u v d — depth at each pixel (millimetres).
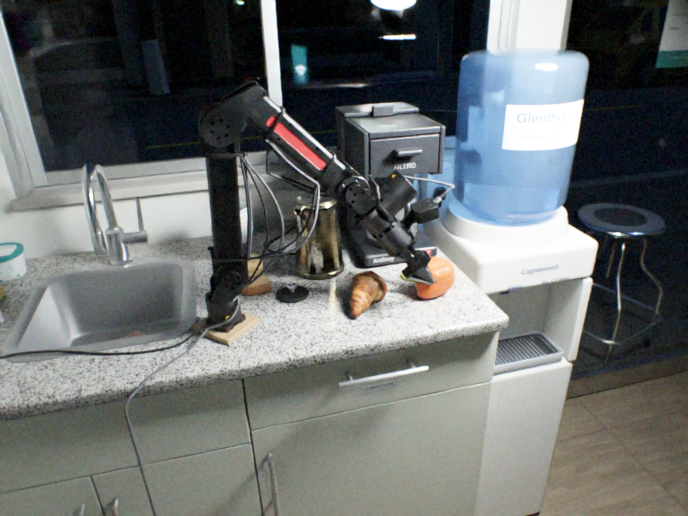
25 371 877
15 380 856
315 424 1008
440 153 1101
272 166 1413
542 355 1322
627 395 2079
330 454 1053
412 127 1071
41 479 900
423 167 1103
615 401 2051
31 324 1018
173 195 1322
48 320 1106
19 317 1030
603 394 2090
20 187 1221
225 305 932
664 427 1917
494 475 1455
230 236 885
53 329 1122
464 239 1216
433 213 968
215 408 931
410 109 1199
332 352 913
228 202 859
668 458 1787
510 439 1406
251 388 932
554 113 1050
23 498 908
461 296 1062
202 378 867
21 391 831
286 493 1069
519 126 1062
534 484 1524
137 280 1220
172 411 910
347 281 1132
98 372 870
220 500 1030
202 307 1051
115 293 1217
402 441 1090
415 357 1000
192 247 1314
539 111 1044
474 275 1157
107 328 1242
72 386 839
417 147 1070
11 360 903
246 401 964
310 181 866
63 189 1280
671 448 1827
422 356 1004
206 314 1027
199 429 942
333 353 914
